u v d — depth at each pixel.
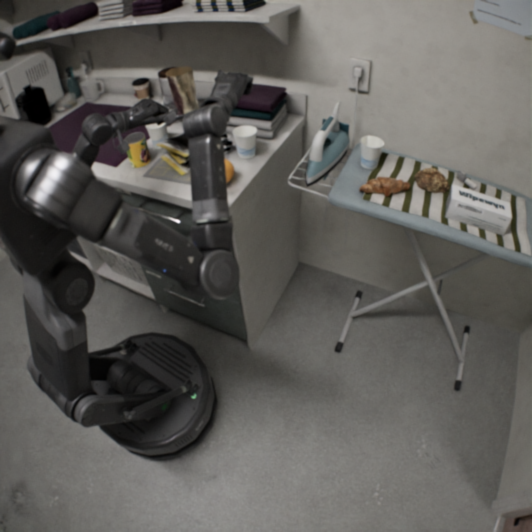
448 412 1.499
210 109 0.681
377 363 1.690
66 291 0.720
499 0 0.782
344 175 1.181
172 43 1.397
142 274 1.764
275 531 1.200
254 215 1.285
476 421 1.452
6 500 1.157
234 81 0.779
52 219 0.485
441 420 1.477
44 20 1.304
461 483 1.269
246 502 1.285
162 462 1.389
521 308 1.621
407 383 1.613
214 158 0.701
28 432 1.416
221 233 0.718
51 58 1.543
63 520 1.153
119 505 1.241
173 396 1.231
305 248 2.012
